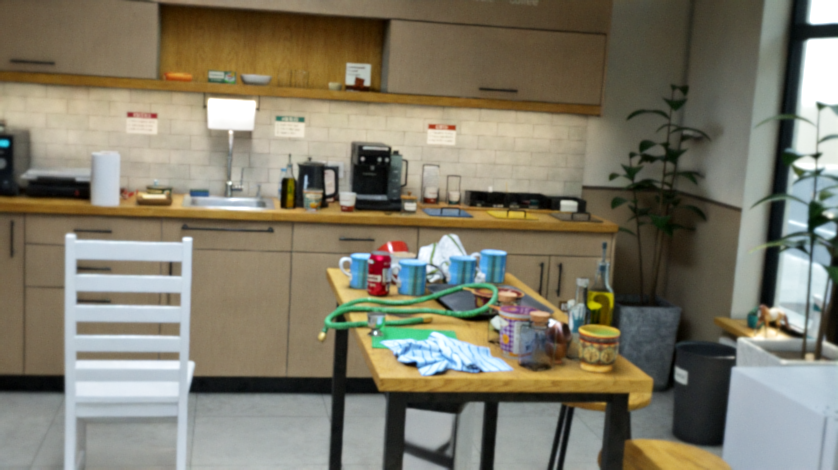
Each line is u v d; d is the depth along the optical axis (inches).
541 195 222.32
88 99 207.67
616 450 93.06
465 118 221.57
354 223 198.24
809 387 104.79
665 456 105.48
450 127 221.27
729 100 209.26
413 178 221.64
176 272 193.82
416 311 107.02
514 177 225.48
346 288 120.41
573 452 180.79
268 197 216.21
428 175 215.03
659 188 221.73
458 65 210.08
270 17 211.66
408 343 92.79
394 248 128.36
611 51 225.42
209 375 197.94
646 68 227.39
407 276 117.99
